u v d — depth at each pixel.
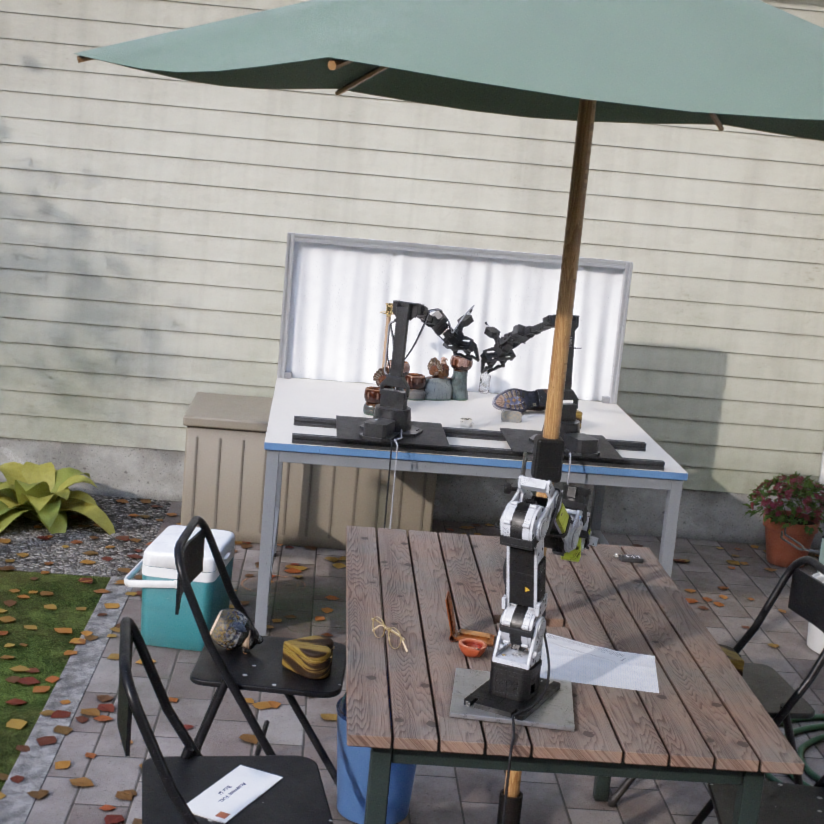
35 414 6.711
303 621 5.344
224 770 3.058
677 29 2.514
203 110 6.481
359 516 6.264
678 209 6.669
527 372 6.073
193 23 6.400
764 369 6.837
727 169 6.642
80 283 6.605
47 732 4.205
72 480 6.388
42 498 6.121
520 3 2.522
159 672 4.737
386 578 3.555
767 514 6.759
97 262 6.589
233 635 3.702
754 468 6.929
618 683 2.994
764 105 2.221
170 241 6.587
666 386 6.830
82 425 6.736
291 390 5.717
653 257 6.707
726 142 6.618
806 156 6.646
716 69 2.348
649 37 2.461
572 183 3.134
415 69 2.151
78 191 6.521
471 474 4.837
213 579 4.912
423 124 6.534
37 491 6.205
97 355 6.675
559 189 6.621
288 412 5.281
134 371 6.694
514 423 5.461
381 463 4.811
